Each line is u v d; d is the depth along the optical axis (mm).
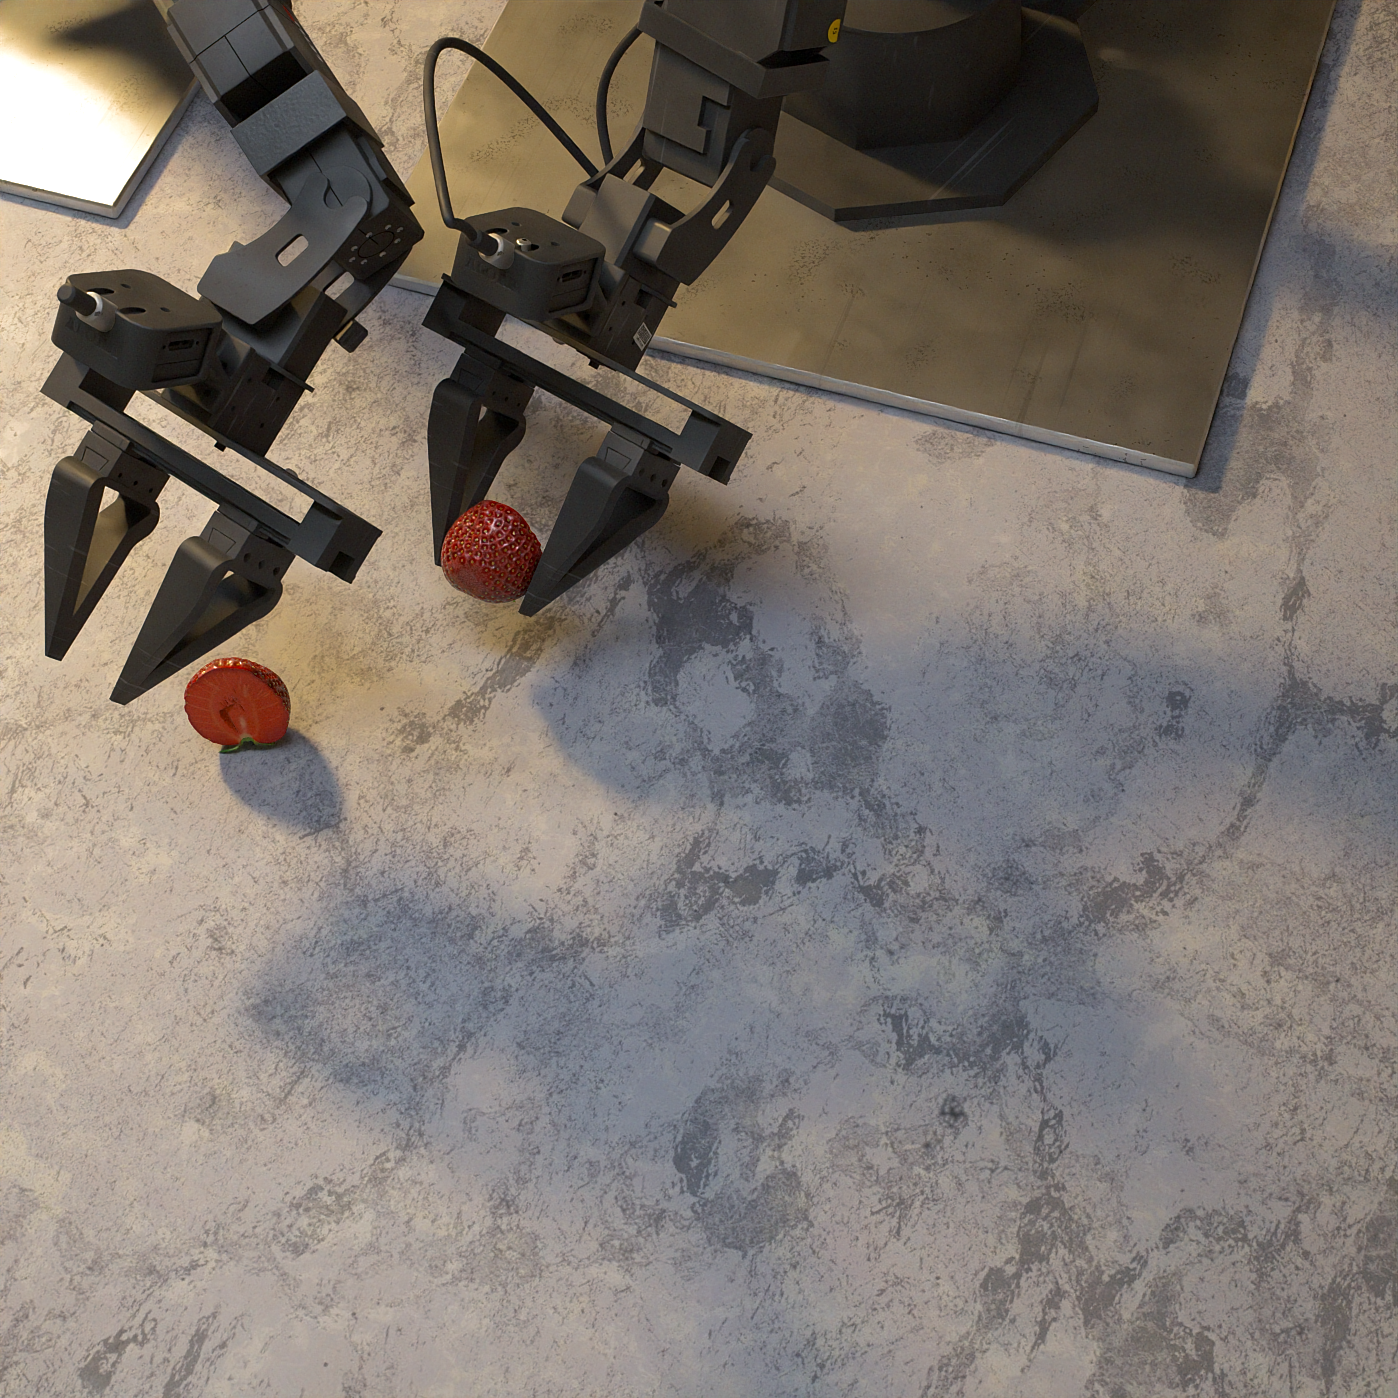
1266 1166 1021
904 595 1182
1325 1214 1010
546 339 1274
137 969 1082
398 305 1289
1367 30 1385
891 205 1296
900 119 1302
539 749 1139
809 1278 1000
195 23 1021
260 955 1084
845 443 1233
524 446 1236
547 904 1095
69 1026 1068
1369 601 1174
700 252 1098
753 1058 1053
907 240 1293
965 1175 1022
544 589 1115
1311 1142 1027
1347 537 1195
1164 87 1350
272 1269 1006
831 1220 1013
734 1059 1053
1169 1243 1004
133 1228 1017
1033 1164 1024
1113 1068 1047
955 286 1274
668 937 1085
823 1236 1009
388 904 1097
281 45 1013
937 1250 1005
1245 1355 979
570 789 1127
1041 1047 1053
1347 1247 1002
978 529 1202
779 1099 1042
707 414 1073
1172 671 1155
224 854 1112
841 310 1267
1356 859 1099
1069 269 1279
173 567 1017
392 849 1112
